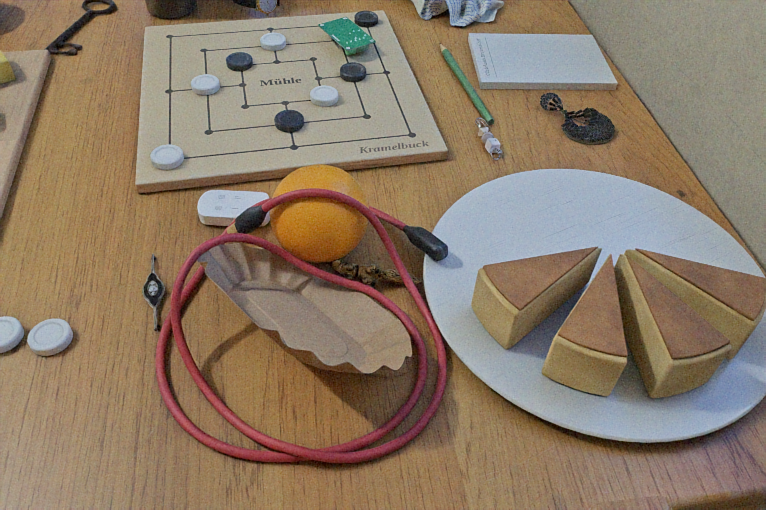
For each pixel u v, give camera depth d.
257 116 0.630
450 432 0.420
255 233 0.538
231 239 0.459
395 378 0.447
